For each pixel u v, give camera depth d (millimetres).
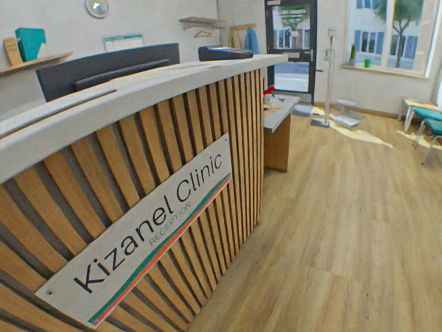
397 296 785
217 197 725
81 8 1563
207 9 3306
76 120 172
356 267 995
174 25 2782
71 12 1494
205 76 341
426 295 734
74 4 1484
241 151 823
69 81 425
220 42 3954
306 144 2345
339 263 1043
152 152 418
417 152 1971
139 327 464
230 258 1023
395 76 2630
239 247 1102
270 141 1812
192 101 494
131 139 363
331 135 2513
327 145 2286
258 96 860
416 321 648
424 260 906
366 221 1271
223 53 550
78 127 176
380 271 935
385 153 2021
